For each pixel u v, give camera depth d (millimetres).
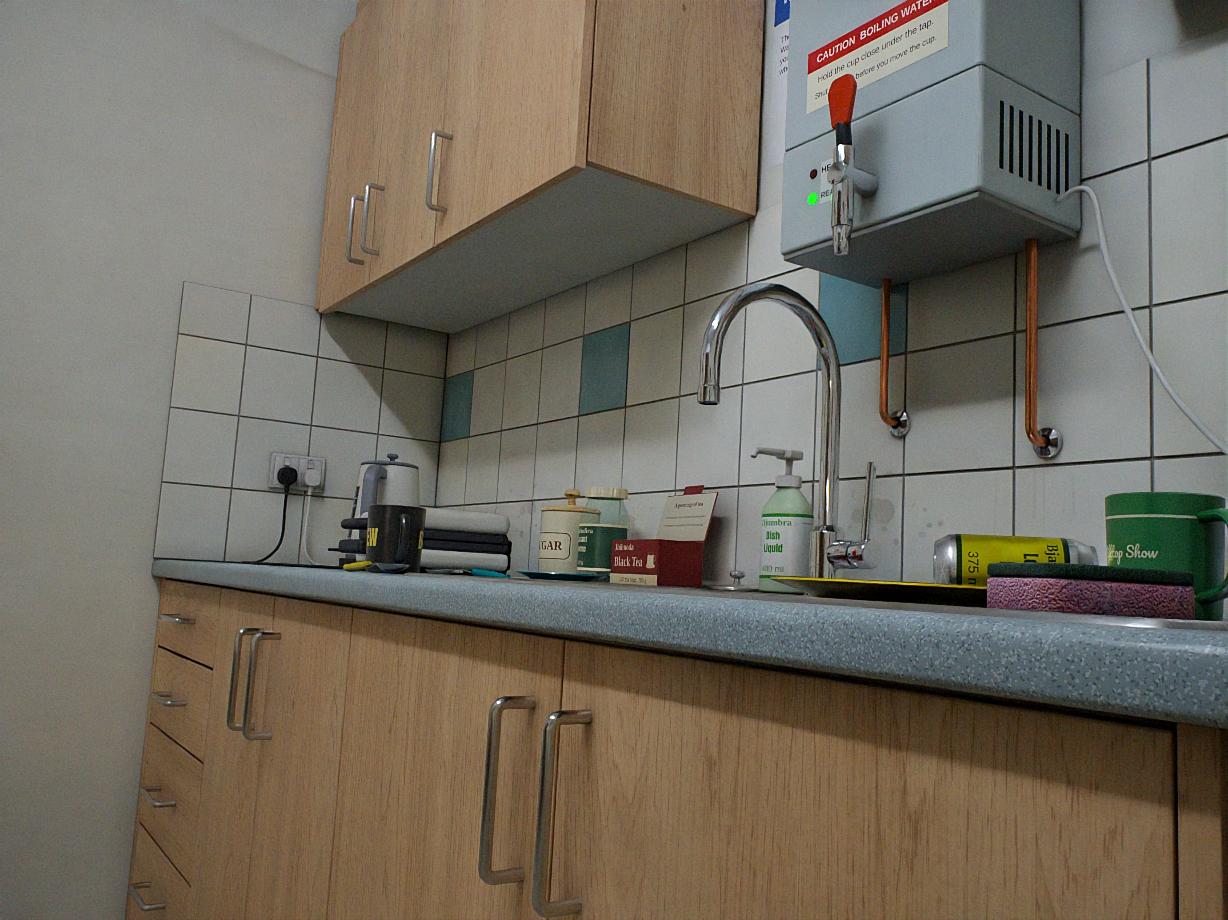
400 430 2318
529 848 763
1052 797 426
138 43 2064
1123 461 1011
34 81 1952
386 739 1007
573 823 718
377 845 995
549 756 692
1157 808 390
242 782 1397
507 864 787
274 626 1358
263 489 2135
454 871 857
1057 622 438
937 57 1037
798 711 552
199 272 2100
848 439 1315
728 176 1491
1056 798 425
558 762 744
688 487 1541
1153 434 989
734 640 571
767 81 1548
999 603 583
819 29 1189
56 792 1890
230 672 1513
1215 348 947
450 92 1721
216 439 2088
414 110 1854
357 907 1019
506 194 1497
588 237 1653
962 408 1174
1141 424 997
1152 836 391
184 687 1746
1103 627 405
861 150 1110
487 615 818
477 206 1577
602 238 1654
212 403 2089
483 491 2159
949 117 1015
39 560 1901
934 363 1214
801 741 547
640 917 644
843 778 520
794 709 554
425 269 1878
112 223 2013
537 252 1744
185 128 2105
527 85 1481
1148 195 1020
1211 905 371
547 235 1654
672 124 1437
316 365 2220
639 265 1764
